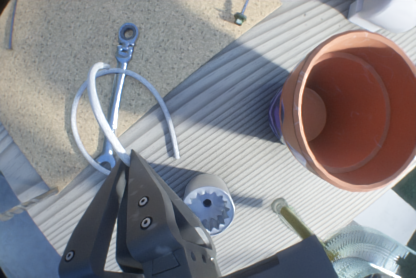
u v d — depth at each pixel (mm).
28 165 233
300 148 137
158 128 241
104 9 222
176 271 78
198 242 117
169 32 229
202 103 242
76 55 223
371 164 167
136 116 234
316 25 244
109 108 227
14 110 222
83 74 226
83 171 238
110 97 226
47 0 215
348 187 139
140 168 120
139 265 119
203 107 243
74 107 223
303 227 191
